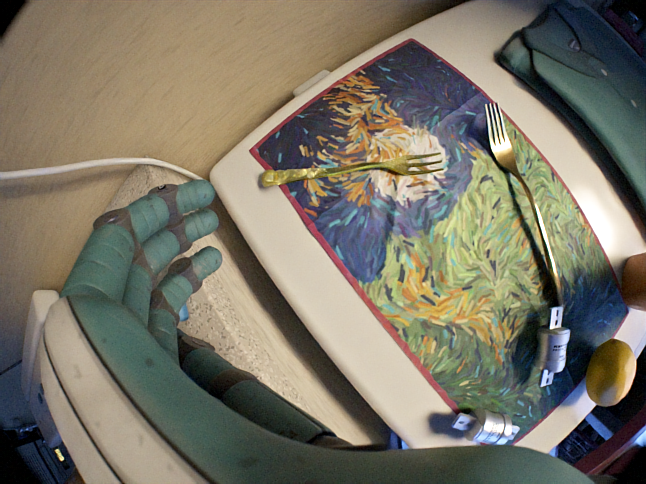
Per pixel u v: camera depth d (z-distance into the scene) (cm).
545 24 16.8
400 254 18.1
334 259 18.9
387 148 19.3
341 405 22.1
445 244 17.5
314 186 20.0
